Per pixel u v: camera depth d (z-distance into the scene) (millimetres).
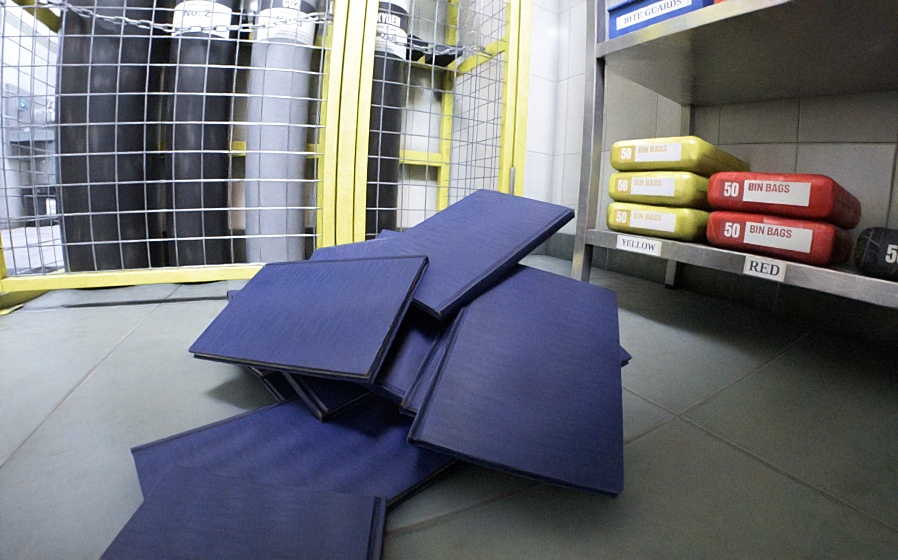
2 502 129
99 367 305
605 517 193
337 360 230
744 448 249
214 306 554
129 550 113
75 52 463
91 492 158
